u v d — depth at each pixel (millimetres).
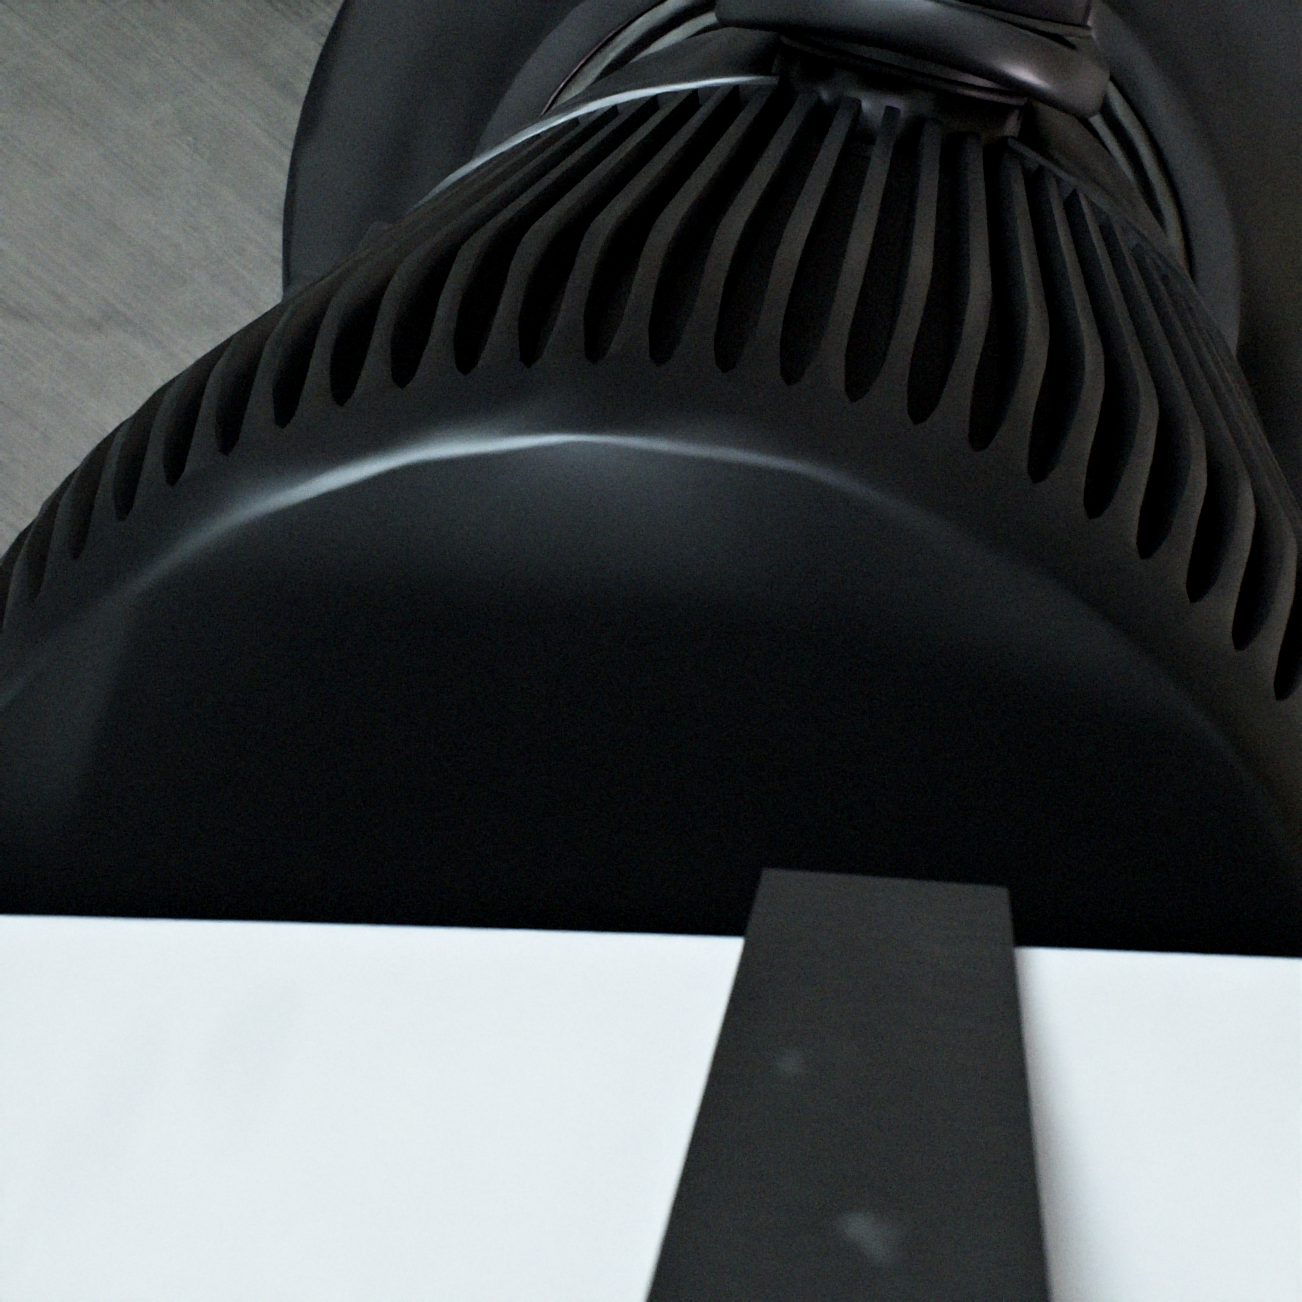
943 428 103
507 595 101
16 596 109
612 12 300
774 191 140
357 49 324
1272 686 104
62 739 104
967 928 59
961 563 100
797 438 101
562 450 101
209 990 56
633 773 102
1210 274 298
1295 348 316
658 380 103
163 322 555
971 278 119
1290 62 313
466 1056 53
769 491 100
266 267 542
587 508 101
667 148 145
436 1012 56
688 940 60
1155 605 102
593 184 131
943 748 101
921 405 110
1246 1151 51
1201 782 100
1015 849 101
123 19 521
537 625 102
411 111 323
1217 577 106
